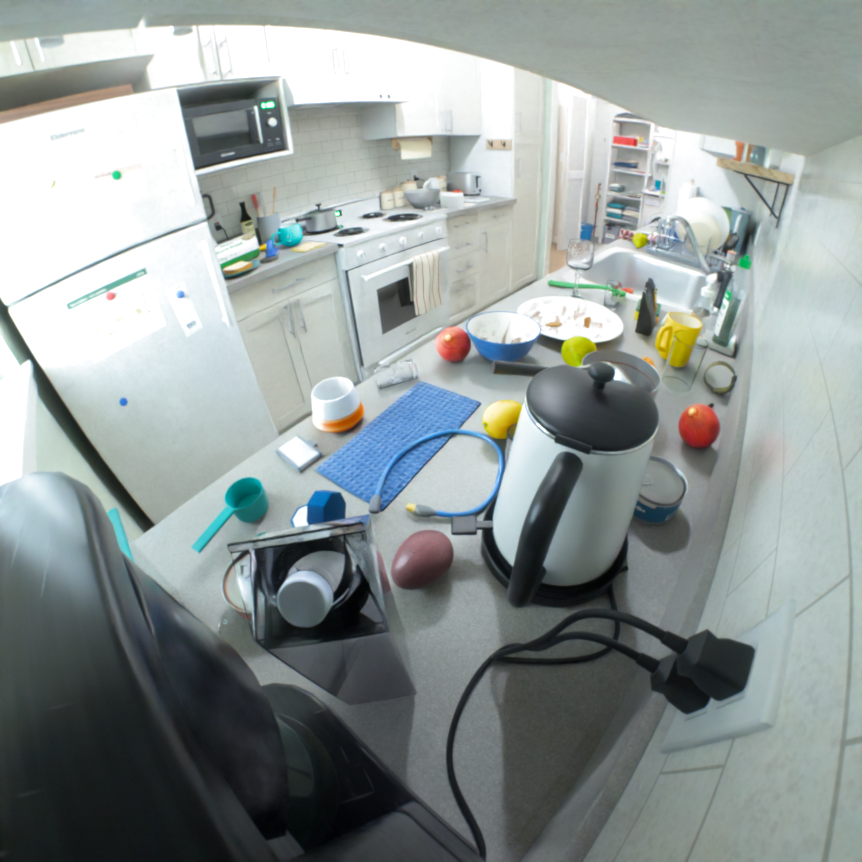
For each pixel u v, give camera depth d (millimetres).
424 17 136
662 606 378
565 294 1046
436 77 1867
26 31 59
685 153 1733
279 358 1739
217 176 1548
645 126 3827
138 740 53
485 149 2472
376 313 1992
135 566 116
